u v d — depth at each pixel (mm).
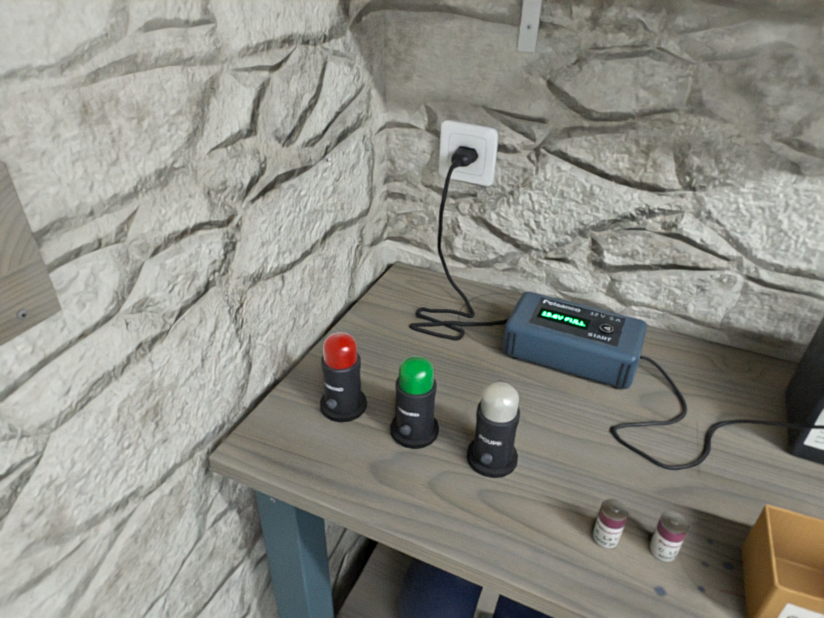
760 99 729
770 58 704
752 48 706
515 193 921
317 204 824
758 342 886
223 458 704
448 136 905
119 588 657
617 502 610
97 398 559
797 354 872
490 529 636
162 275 594
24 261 437
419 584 1058
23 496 514
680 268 876
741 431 761
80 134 475
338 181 860
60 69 448
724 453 730
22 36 418
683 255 865
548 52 798
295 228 789
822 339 725
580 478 693
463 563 605
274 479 681
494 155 892
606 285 939
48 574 562
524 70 823
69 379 525
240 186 666
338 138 830
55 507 548
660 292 908
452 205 978
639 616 565
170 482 689
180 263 612
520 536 630
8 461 493
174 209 586
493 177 914
